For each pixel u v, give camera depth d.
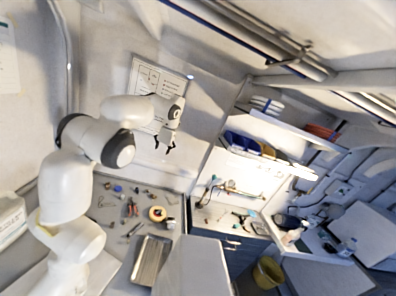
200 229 1.071
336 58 0.367
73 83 0.807
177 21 0.561
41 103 0.789
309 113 1.033
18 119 0.694
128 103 0.407
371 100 0.494
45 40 0.707
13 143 0.705
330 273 1.498
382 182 1.446
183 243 0.327
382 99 0.462
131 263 0.731
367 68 0.354
